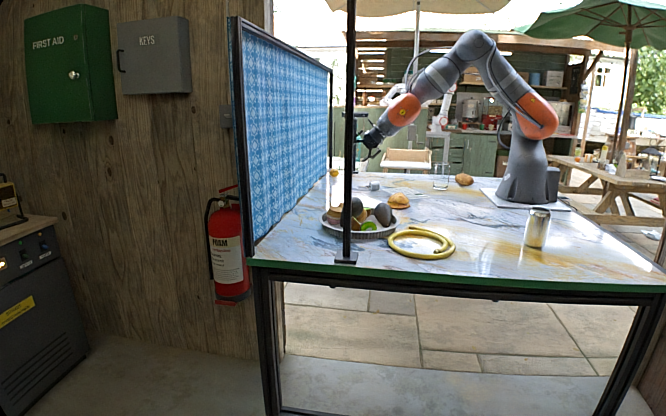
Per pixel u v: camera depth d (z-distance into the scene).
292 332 1.886
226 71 1.258
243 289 1.381
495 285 0.833
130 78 1.243
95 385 1.422
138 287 1.637
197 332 1.662
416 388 1.497
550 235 1.101
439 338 1.842
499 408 1.367
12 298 1.153
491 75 1.336
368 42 5.010
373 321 1.991
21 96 1.427
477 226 1.183
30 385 1.197
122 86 1.258
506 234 1.110
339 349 1.756
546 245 1.019
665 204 2.623
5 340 1.102
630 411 1.253
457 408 1.380
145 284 1.624
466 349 1.749
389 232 1.092
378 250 0.979
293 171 1.351
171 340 1.710
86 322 1.787
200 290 1.579
